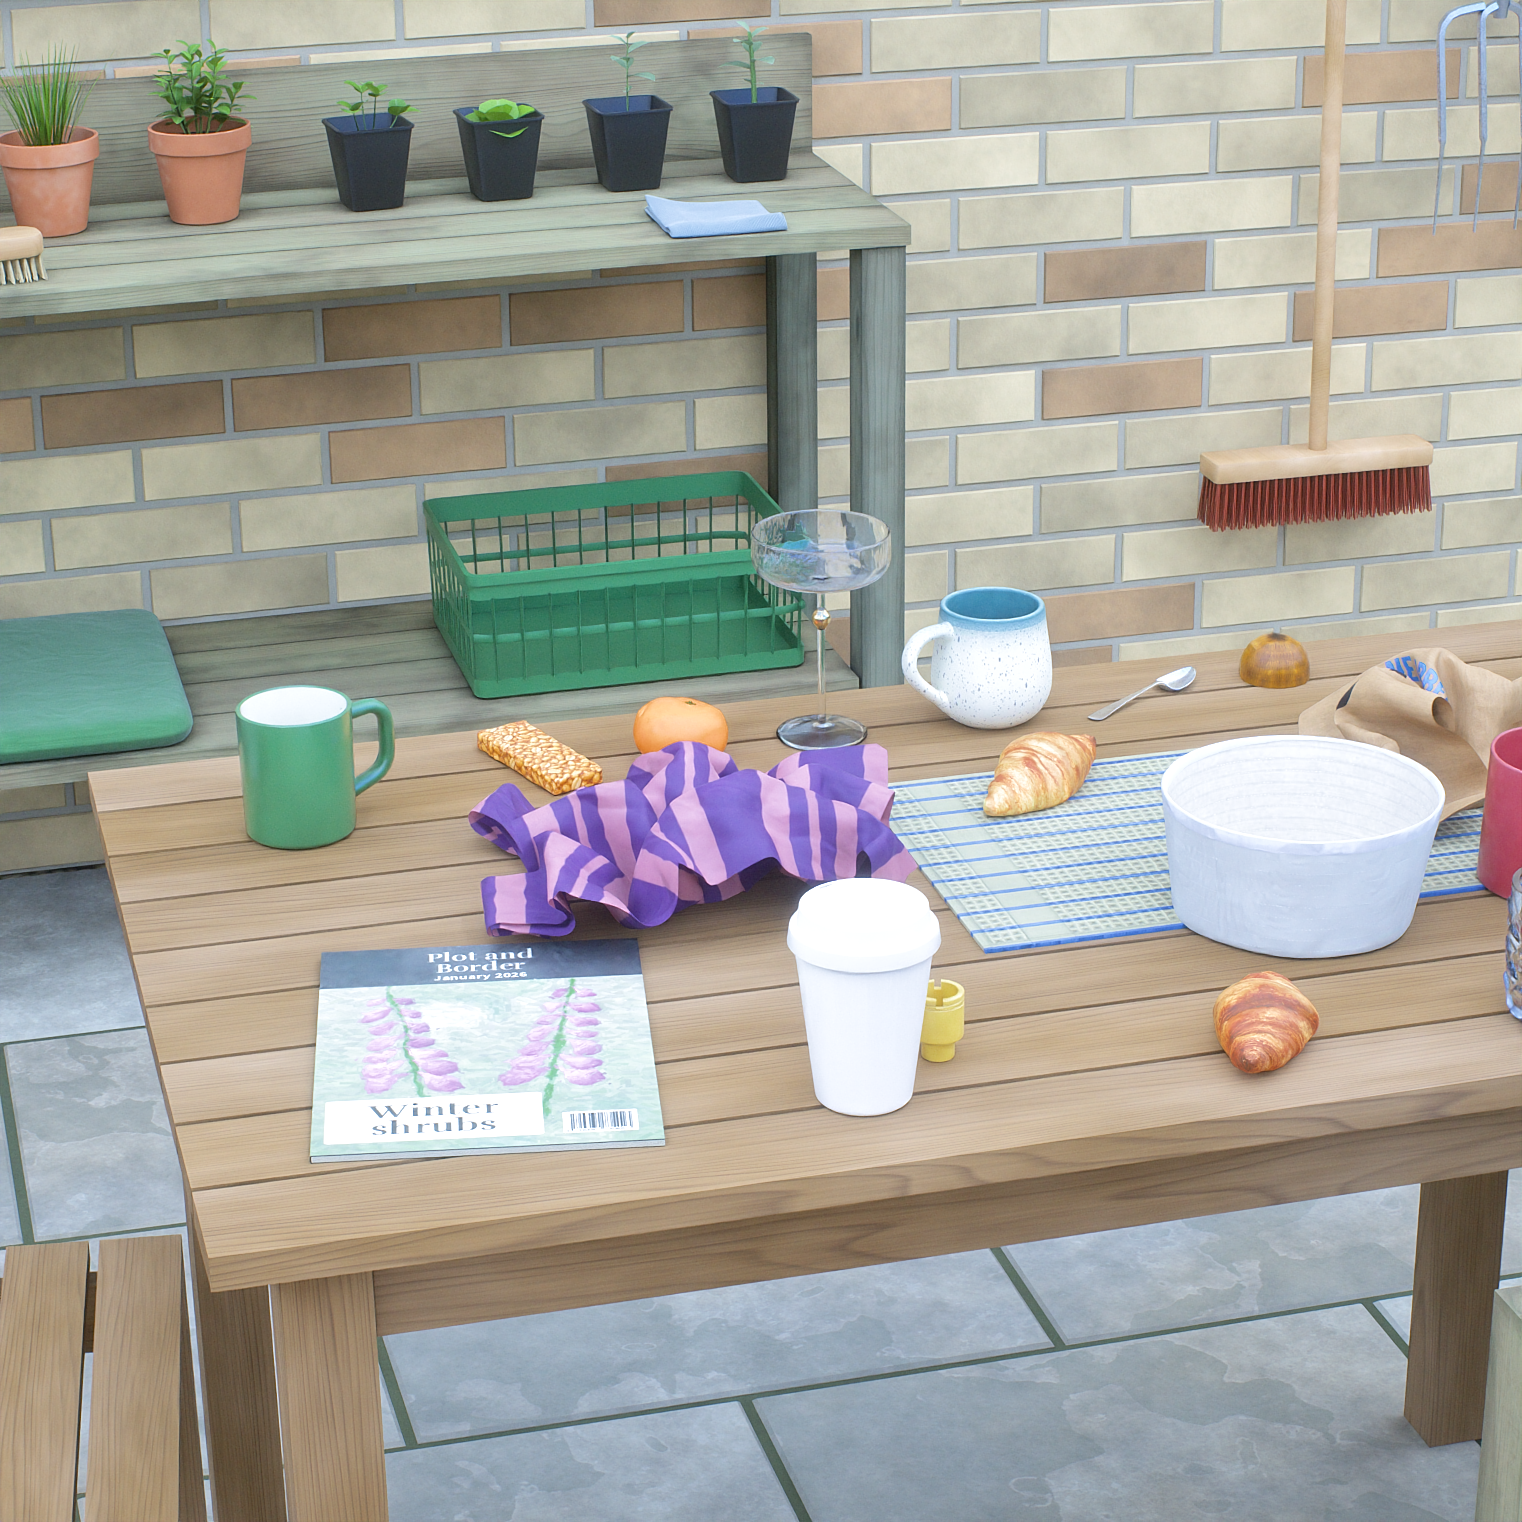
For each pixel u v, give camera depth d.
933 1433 3.140
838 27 4.198
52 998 3.984
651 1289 2.128
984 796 2.584
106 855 2.530
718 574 4.010
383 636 4.197
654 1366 3.249
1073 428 4.466
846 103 4.235
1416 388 4.577
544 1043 2.214
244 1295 2.741
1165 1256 3.427
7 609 4.187
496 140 3.963
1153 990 2.287
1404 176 4.461
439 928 2.388
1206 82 4.345
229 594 4.253
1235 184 4.404
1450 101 4.444
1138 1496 3.043
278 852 2.510
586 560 4.359
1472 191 4.494
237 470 4.201
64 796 4.290
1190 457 4.524
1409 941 2.351
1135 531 4.545
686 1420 3.164
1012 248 4.361
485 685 3.988
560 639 4.168
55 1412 2.351
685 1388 3.213
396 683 4.050
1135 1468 3.084
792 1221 2.136
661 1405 3.192
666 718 2.621
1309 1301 3.344
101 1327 2.453
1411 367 4.561
